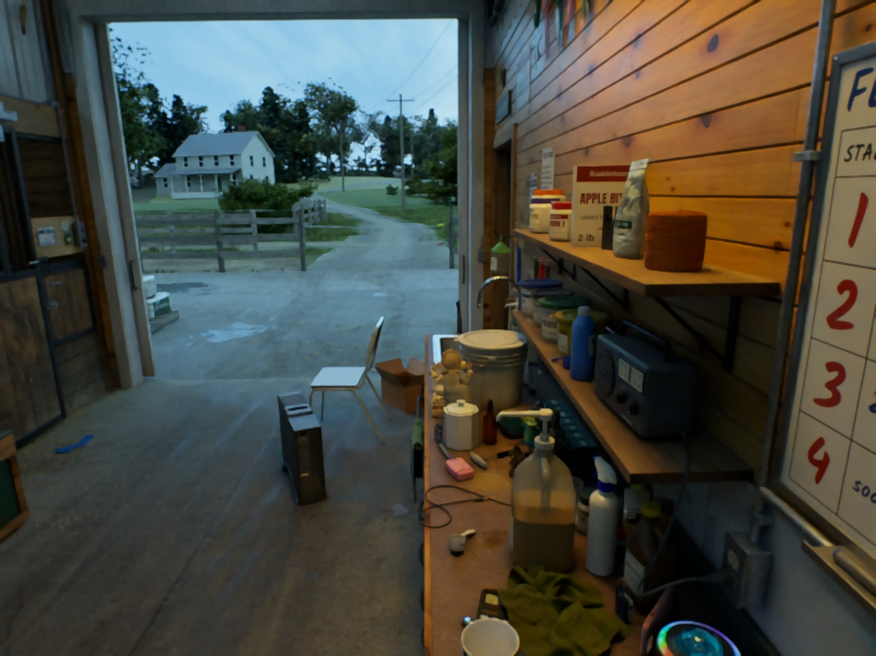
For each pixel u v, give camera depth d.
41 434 4.248
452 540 1.349
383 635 2.275
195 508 3.220
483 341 2.262
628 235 1.255
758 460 1.016
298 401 3.517
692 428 1.208
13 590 2.548
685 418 1.129
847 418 0.779
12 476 2.979
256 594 2.518
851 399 0.771
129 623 2.348
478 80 4.690
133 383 5.283
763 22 0.974
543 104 2.794
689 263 1.055
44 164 4.412
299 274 12.693
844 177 0.776
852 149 0.760
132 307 5.278
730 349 1.096
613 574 1.274
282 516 3.132
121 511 3.194
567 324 1.694
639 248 1.249
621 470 1.066
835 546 0.782
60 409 4.412
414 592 2.521
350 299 9.593
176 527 3.035
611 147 1.789
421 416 4.521
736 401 1.087
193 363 6.025
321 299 9.626
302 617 2.377
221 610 2.421
